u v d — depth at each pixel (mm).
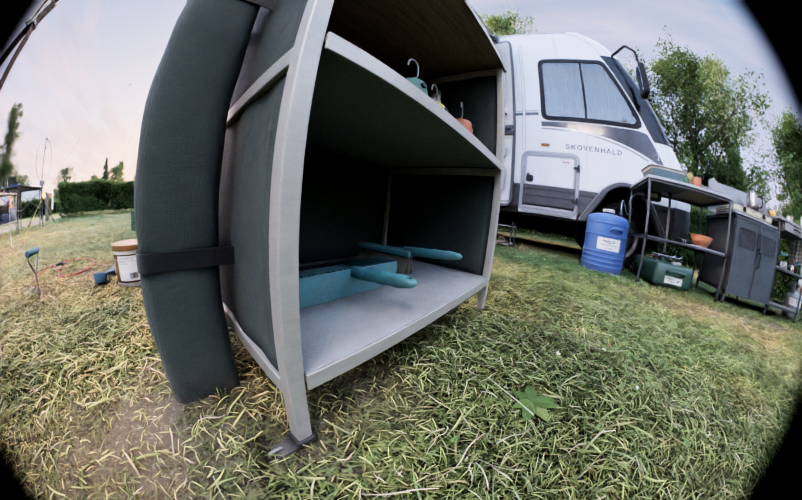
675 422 142
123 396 168
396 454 218
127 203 4373
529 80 1924
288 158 157
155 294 190
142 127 145
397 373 365
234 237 253
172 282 205
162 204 183
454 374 380
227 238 295
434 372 384
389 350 430
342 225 710
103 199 3677
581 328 525
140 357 258
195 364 231
